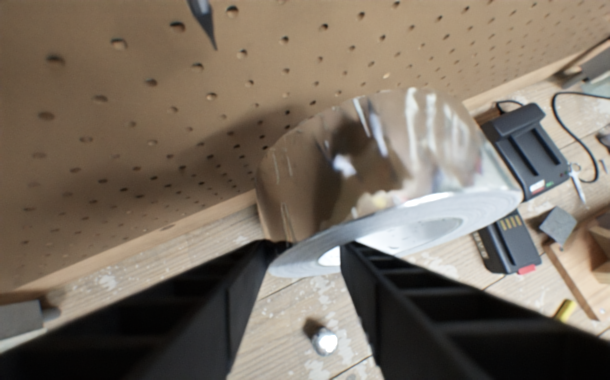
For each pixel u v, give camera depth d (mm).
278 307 427
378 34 179
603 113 582
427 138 94
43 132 132
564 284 472
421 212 94
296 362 408
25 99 113
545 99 581
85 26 98
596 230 477
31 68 103
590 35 417
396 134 94
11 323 306
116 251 372
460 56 271
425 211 94
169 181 240
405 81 268
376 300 67
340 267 128
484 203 104
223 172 275
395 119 97
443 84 325
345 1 141
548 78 597
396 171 88
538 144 496
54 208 198
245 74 158
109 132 152
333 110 105
